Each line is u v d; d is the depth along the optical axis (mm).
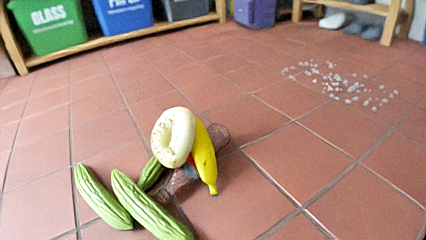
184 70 766
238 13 1180
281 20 1254
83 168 376
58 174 402
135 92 659
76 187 374
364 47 835
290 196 330
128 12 1074
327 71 672
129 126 516
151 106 583
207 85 657
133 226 292
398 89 553
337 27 1039
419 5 827
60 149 465
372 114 474
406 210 278
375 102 512
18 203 346
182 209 328
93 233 301
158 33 1250
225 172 379
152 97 624
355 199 310
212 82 671
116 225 288
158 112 556
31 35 891
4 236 287
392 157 365
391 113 470
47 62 1030
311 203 316
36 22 875
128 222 292
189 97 606
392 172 339
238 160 400
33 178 396
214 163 330
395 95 530
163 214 288
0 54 854
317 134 439
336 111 496
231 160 401
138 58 916
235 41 996
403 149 377
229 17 1456
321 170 363
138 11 1097
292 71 689
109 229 306
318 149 404
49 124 553
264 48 887
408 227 256
